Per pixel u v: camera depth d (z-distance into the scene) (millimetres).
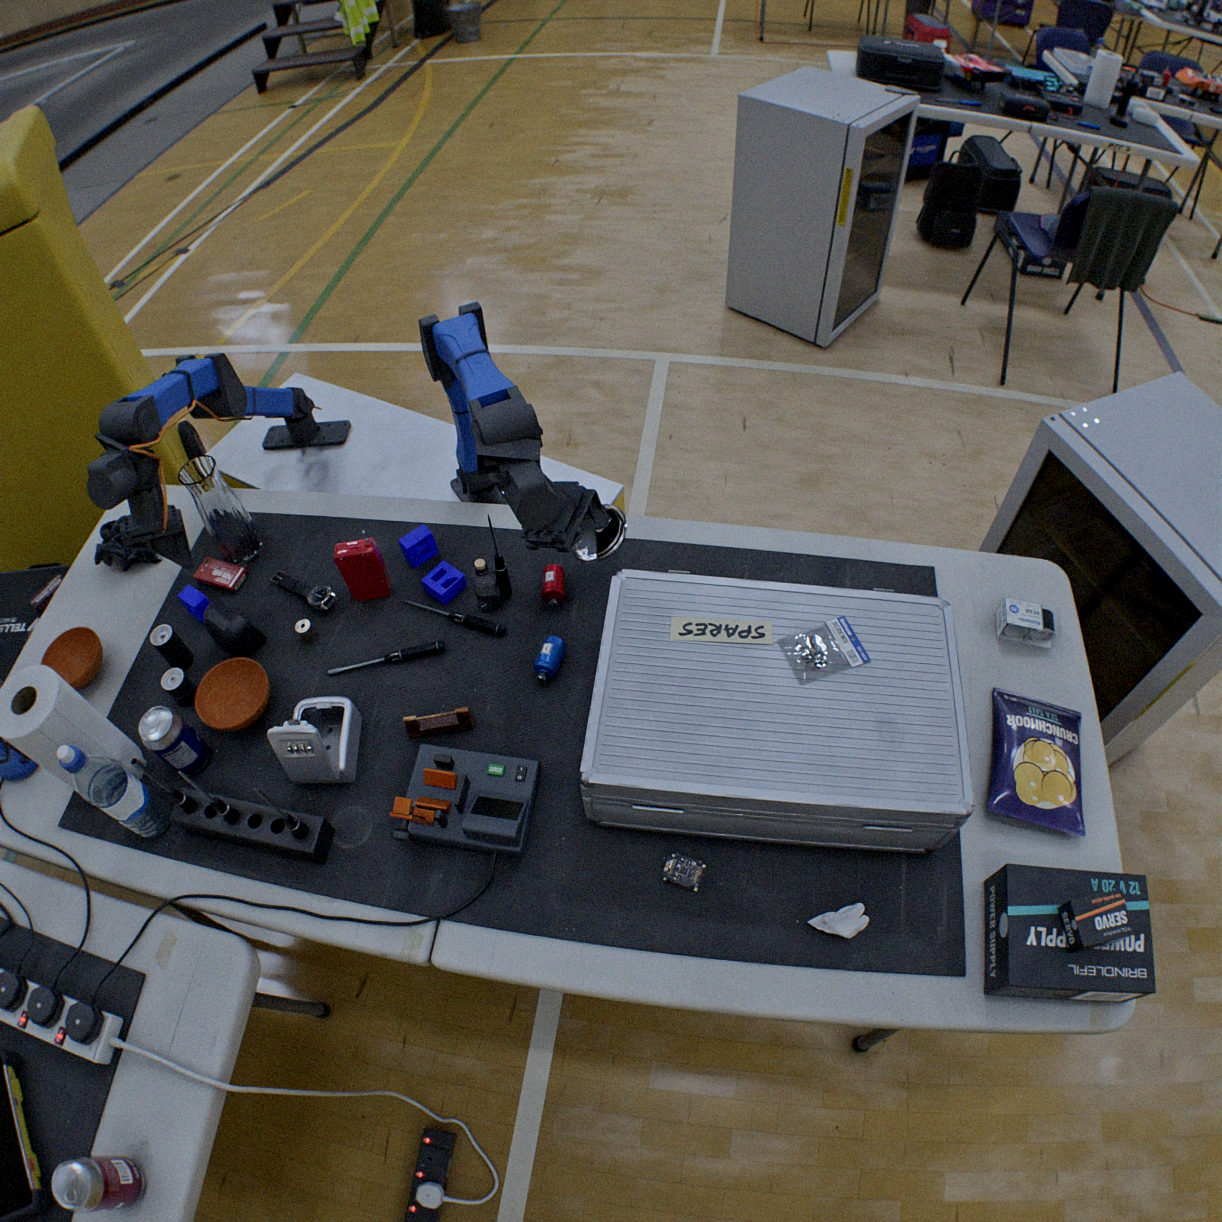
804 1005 844
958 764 848
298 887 949
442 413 2602
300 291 3177
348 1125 1382
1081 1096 1313
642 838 974
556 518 1046
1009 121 2395
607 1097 1408
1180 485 1136
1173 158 2311
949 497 2274
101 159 4749
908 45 2480
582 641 1150
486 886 940
